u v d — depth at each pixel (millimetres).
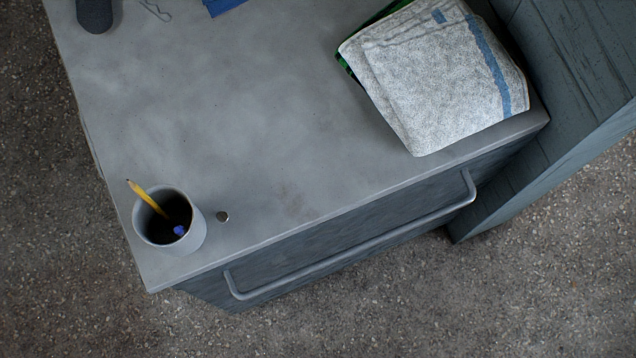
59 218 1915
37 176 1942
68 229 1908
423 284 1870
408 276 1875
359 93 1042
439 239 1897
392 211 1223
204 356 1830
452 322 1847
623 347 1827
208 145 1025
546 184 1369
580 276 1872
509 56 1007
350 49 1010
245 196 1008
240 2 1073
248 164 1018
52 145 1962
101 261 1888
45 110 1986
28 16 2053
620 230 1899
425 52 993
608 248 1888
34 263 1887
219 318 1852
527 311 1852
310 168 1016
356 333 1842
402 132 980
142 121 1034
